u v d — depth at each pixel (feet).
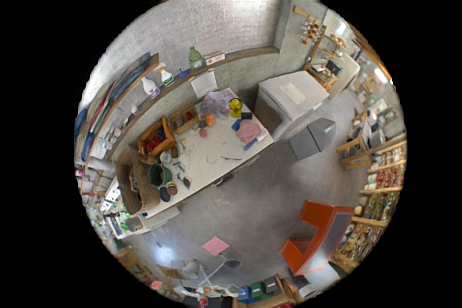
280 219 4.729
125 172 2.119
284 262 3.692
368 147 2.829
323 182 5.174
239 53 2.334
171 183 2.248
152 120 2.375
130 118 1.818
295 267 2.021
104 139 1.231
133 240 3.310
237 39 1.923
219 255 4.032
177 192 2.265
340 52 2.367
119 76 0.768
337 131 6.090
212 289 1.217
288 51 2.649
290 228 4.530
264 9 0.932
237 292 1.134
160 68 1.428
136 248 3.020
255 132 2.563
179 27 0.856
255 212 4.879
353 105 7.210
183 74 1.997
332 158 5.552
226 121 2.909
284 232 4.478
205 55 2.004
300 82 3.571
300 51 2.762
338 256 1.667
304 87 3.497
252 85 3.880
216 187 5.209
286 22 1.272
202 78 2.397
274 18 1.287
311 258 1.873
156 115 2.362
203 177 2.539
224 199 5.058
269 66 3.207
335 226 2.230
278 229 4.558
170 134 2.565
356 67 2.307
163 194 2.359
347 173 5.224
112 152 1.648
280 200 5.020
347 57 2.416
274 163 5.519
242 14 1.069
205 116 2.578
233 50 2.287
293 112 3.130
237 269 3.639
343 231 2.053
